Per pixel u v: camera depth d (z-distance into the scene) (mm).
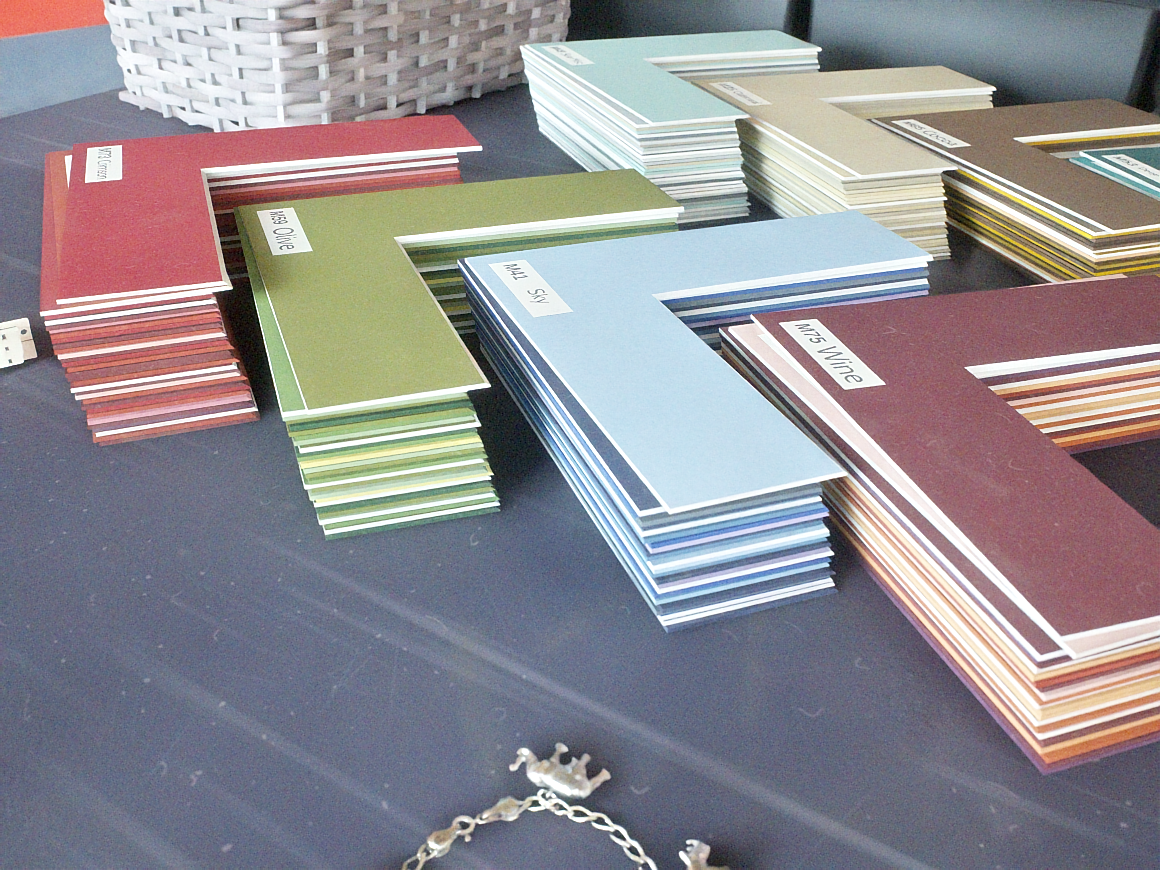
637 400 349
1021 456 332
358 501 352
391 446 350
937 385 368
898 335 399
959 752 283
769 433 335
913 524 306
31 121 724
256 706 290
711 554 315
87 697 291
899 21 779
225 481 377
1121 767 280
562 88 654
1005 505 310
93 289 380
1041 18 727
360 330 377
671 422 339
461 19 747
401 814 262
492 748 281
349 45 676
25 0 1589
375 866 250
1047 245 525
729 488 310
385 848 254
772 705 296
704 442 330
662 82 629
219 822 258
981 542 295
